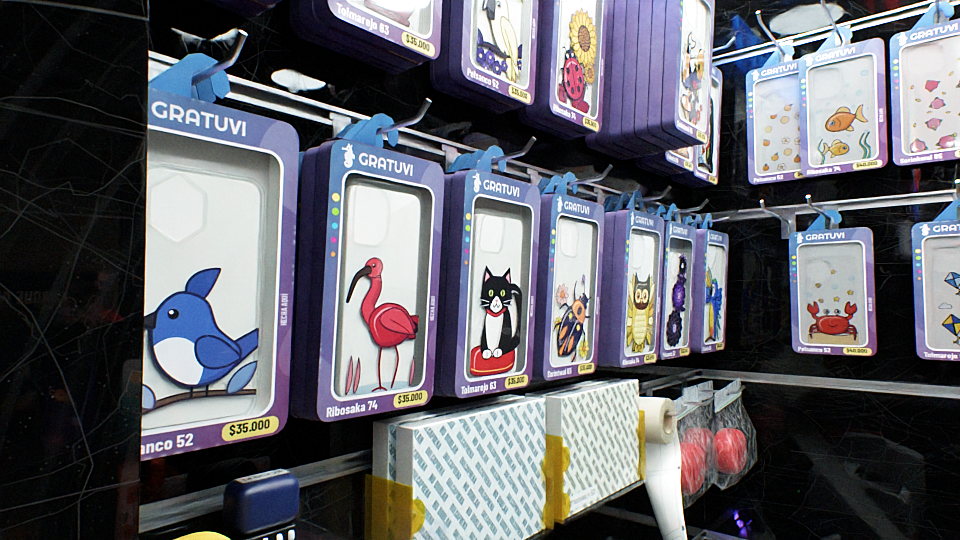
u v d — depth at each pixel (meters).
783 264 1.042
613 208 0.848
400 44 0.484
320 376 0.423
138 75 0.188
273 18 0.463
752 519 1.062
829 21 1.011
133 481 0.183
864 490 0.960
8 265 0.162
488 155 0.570
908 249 0.933
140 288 0.186
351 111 0.518
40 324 0.167
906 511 0.926
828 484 0.991
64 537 0.169
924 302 0.900
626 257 0.764
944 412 0.900
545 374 0.644
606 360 0.773
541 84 0.662
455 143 0.619
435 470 0.504
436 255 0.508
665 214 0.932
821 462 0.998
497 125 0.674
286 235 0.393
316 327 0.426
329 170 0.424
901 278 0.937
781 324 1.042
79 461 0.173
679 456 0.845
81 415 0.173
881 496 0.946
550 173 0.754
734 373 1.097
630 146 0.807
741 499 1.074
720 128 1.117
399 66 0.528
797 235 1.013
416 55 0.505
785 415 1.034
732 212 1.099
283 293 0.392
